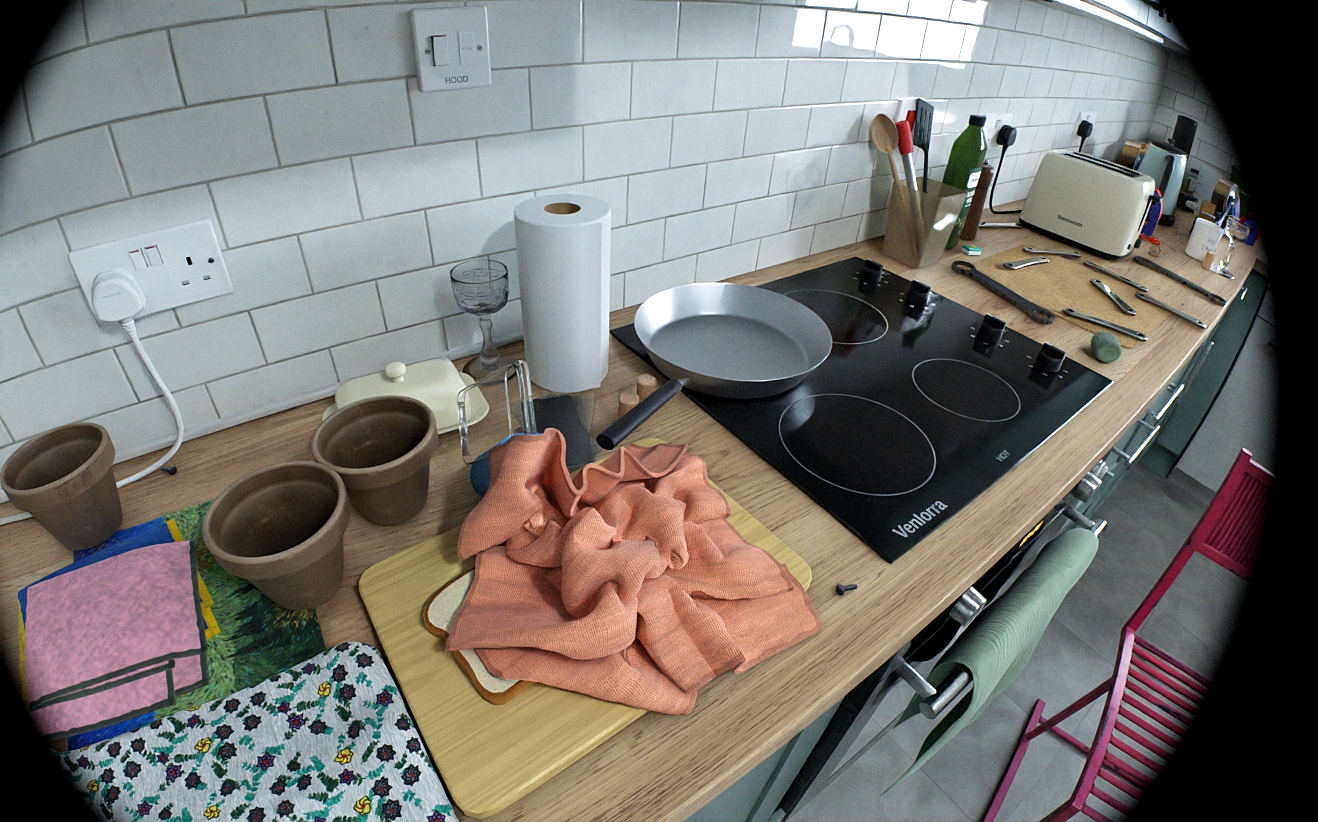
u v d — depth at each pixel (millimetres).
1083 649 1396
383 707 403
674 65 780
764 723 421
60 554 514
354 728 395
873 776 1175
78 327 545
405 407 582
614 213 852
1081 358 862
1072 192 1237
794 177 1020
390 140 636
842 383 779
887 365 819
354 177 635
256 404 701
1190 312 1027
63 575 464
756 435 687
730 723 422
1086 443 691
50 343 534
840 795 1145
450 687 424
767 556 504
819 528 579
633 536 479
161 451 647
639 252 915
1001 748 1205
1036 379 798
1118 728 781
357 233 668
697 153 878
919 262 1148
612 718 409
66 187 481
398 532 565
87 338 555
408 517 572
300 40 537
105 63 451
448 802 363
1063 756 1172
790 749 649
